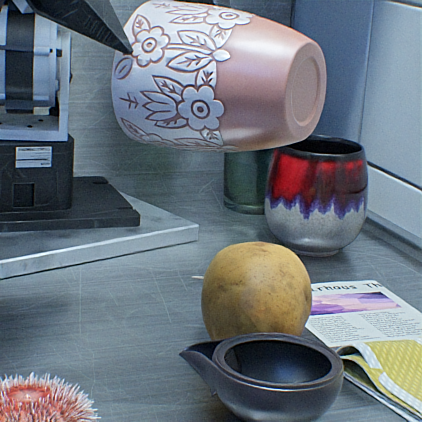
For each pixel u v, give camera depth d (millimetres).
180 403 676
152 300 833
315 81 631
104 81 1123
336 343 777
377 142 1056
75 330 771
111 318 795
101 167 1147
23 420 565
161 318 801
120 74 628
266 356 691
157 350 748
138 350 746
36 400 582
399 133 1022
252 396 624
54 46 898
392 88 1028
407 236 988
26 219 920
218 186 1147
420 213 999
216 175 1187
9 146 919
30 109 916
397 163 1027
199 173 1191
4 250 872
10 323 775
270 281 717
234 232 1003
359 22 1074
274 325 712
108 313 804
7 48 887
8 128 932
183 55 611
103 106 1130
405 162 1015
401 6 1008
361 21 1070
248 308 710
